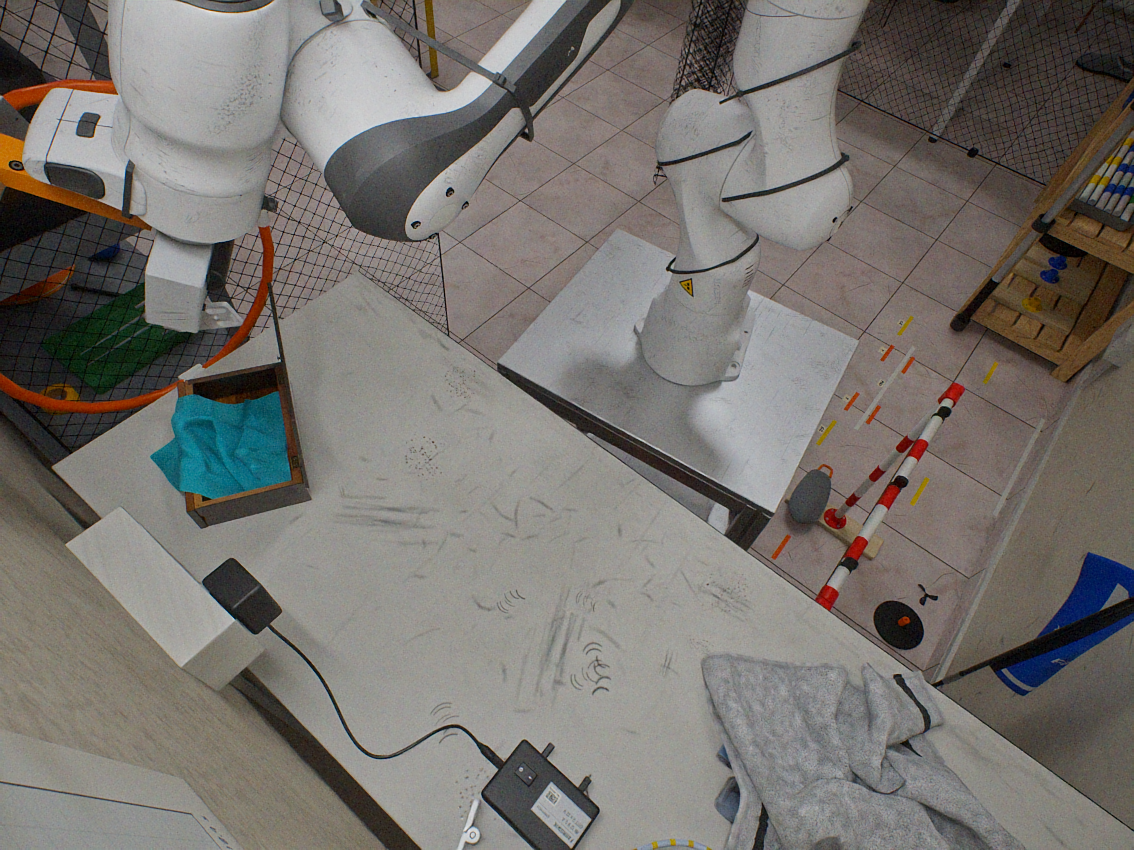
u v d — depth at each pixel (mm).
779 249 2389
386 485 855
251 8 346
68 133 423
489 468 882
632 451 1022
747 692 737
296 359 951
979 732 754
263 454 841
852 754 693
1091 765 890
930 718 739
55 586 362
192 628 509
